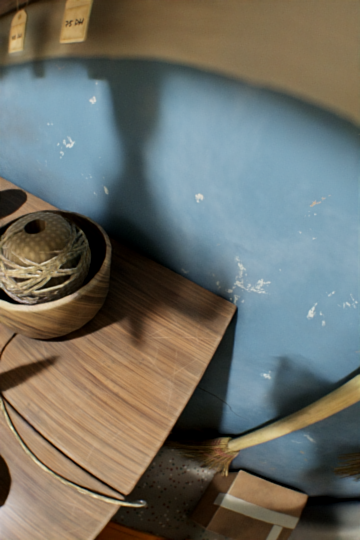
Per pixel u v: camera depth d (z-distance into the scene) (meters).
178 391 0.175
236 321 0.268
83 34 0.128
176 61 0.146
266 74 0.126
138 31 0.139
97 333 0.197
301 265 0.194
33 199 0.310
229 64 0.132
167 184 0.215
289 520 0.464
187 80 0.152
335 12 0.073
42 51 0.180
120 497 0.112
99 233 0.210
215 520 0.474
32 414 0.138
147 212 0.244
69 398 0.154
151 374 0.181
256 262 0.215
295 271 0.200
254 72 0.129
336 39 0.087
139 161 0.214
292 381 0.280
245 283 0.234
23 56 0.192
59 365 0.169
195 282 0.266
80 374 0.169
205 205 0.209
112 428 0.146
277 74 0.122
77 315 0.169
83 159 0.244
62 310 0.154
